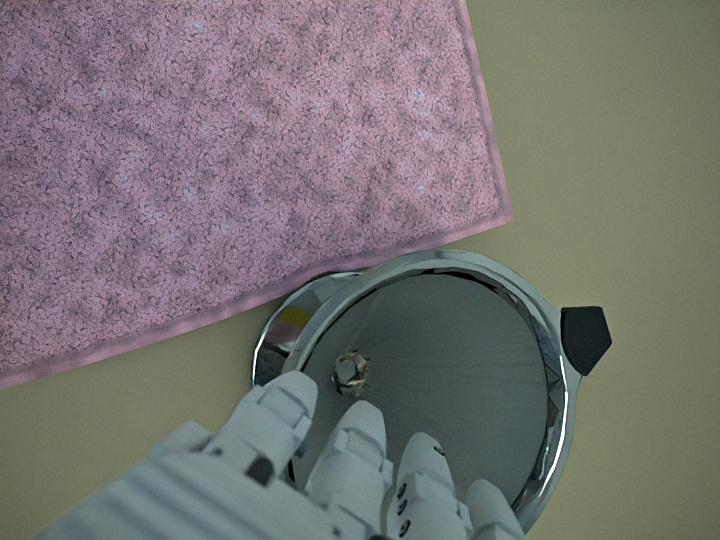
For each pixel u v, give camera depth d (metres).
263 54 0.251
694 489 0.386
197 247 0.245
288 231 0.260
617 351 0.350
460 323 0.230
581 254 0.334
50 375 0.229
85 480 0.236
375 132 0.274
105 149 0.229
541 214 0.321
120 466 0.241
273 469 0.080
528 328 0.216
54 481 0.232
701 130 0.368
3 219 0.216
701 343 0.380
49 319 0.224
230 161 0.248
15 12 0.213
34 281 0.221
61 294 0.225
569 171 0.327
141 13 0.231
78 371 0.233
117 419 0.240
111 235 0.231
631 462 0.360
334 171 0.267
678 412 0.375
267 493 0.064
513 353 0.225
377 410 0.154
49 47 0.219
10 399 0.224
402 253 0.283
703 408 0.385
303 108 0.260
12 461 0.225
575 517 0.344
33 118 0.218
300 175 0.261
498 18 0.302
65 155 0.223
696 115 0.365
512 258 0.315
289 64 0.256
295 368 0.173
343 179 0.269
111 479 0.240
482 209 0.300
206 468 0.060
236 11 0.245
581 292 0.335
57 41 0.220
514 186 0.312
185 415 0.251
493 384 0.235
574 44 0.323
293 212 0.261
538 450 0.221
